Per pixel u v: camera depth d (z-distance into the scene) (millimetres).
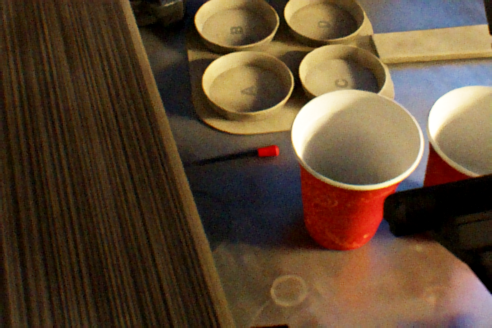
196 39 661
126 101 103
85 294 81
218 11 687
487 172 542
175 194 92
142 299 81
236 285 493
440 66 664
